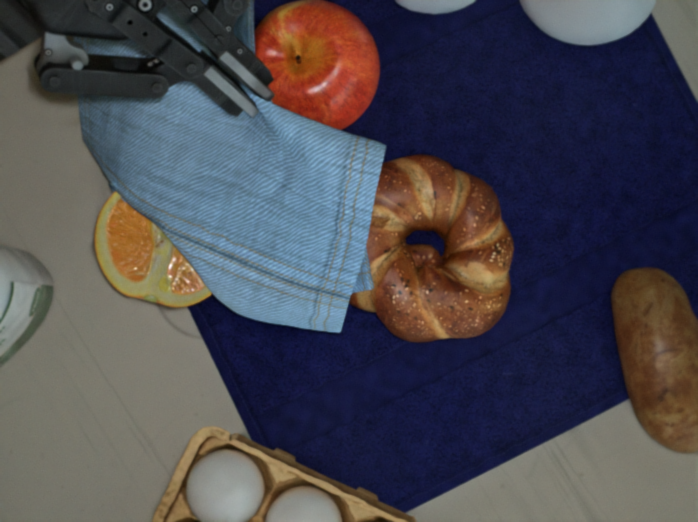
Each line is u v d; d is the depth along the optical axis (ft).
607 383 2.236
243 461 2.049
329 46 2.002
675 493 2.244
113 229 2.093
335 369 2.222
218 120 1.976
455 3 2.132
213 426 2.086
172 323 2.232
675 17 2.295
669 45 2.292
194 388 2.226
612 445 2.245
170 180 2.017
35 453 2.211
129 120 2.068
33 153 2.242
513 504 2.233
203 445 2.100
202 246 1.999
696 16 2.297
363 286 2.075
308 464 2.212
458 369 2.229
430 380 2.226
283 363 2.219
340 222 1.906
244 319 2.222
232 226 1.986
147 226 2.096
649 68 2.272
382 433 2.218
